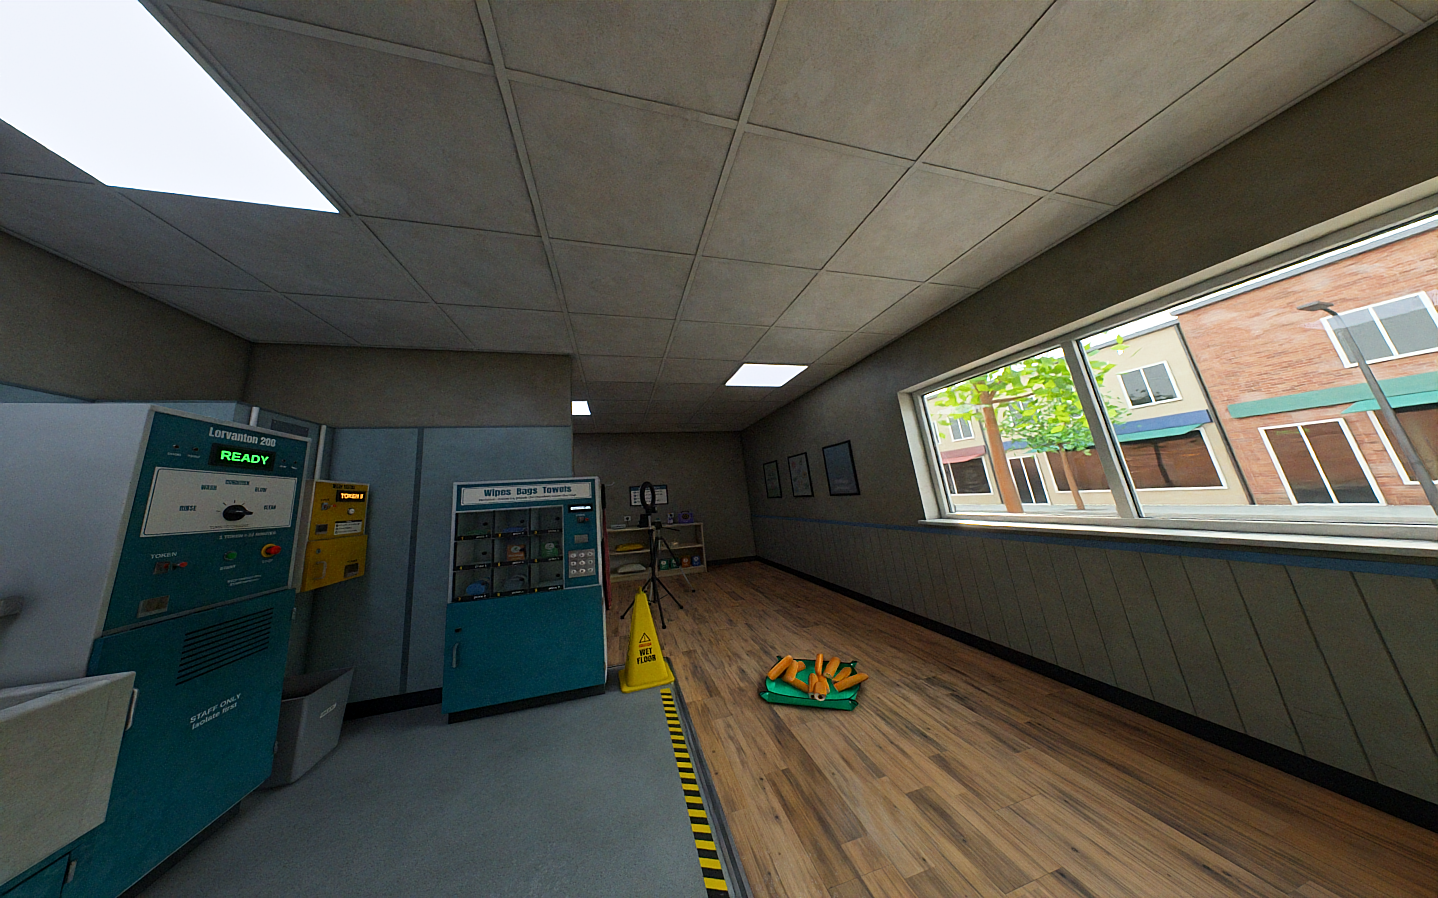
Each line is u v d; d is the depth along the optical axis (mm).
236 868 1092
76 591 939
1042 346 1922
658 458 5667
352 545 1891
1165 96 1078
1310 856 935
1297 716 1166
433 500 2192
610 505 5320
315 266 1562
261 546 1377
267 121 987
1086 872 931
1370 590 1043
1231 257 1250
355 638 1951
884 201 1401
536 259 1607
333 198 1229
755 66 936
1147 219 1439
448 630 1811
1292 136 1130
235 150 1051
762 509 5388
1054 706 1610
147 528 1045
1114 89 1050
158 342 1708
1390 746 1026
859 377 3148
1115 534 1537
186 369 1815
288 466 1508
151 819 1009
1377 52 993
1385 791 1037
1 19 758
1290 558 1164
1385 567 1020
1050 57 959
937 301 2206
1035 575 1882
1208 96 1087
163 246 1400
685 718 1693
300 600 1868
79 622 927
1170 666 1432
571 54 887
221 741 1192
